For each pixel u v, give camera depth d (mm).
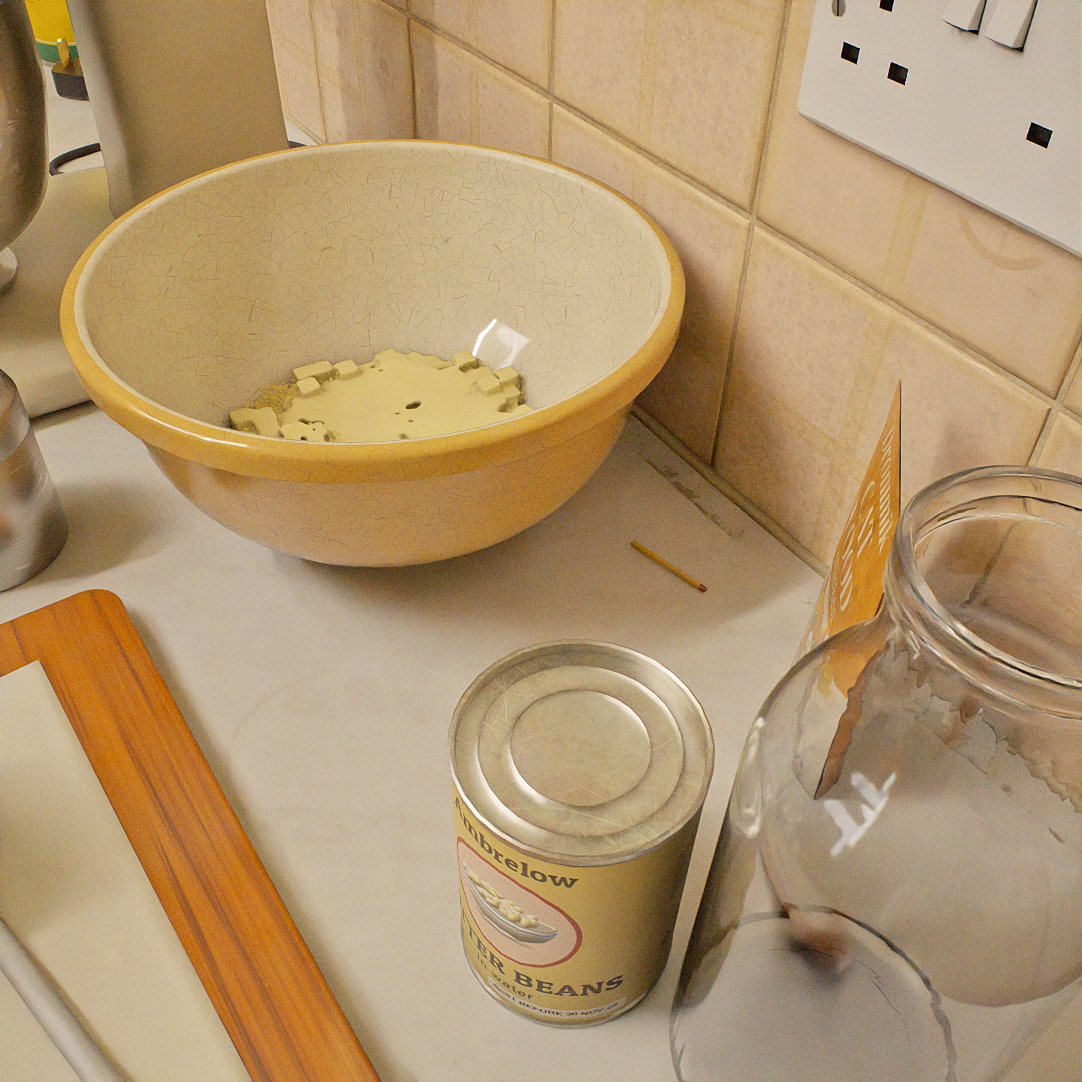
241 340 545
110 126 598
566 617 475
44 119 552
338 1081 316
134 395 381
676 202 491
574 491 451
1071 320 341
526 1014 343
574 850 274
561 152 556
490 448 370
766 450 503
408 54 658
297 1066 319
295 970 341
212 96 581
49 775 392
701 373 525
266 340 554
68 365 559
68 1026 317
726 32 423
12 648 436
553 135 556
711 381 520
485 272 568
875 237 398
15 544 469
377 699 440
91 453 552
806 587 492
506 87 577
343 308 574
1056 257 337
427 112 666
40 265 621
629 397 404
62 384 558
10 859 366
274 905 357
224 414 523
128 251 478
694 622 475
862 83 365
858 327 423
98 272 453
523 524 439
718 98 441
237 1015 330
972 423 392
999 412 380
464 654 458
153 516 518
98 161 808
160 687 423
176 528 512
